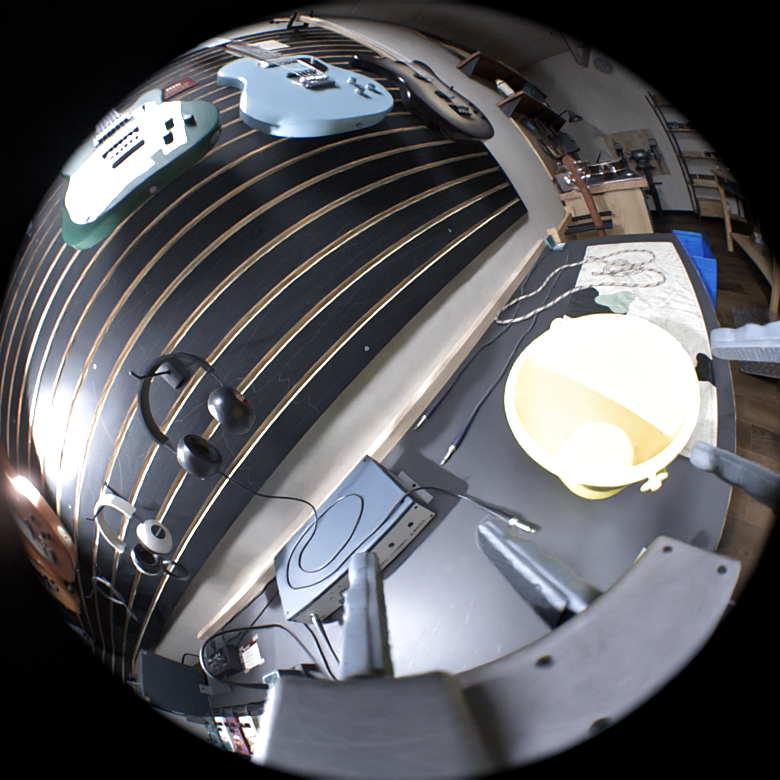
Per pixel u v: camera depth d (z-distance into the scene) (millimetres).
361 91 164
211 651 223
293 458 422
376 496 324
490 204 537
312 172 297
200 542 311
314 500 460
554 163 808
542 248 703
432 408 489
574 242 587
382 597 74
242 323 328
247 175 237
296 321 364
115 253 138
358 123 215
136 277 186
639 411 161
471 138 323
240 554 379
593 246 490
